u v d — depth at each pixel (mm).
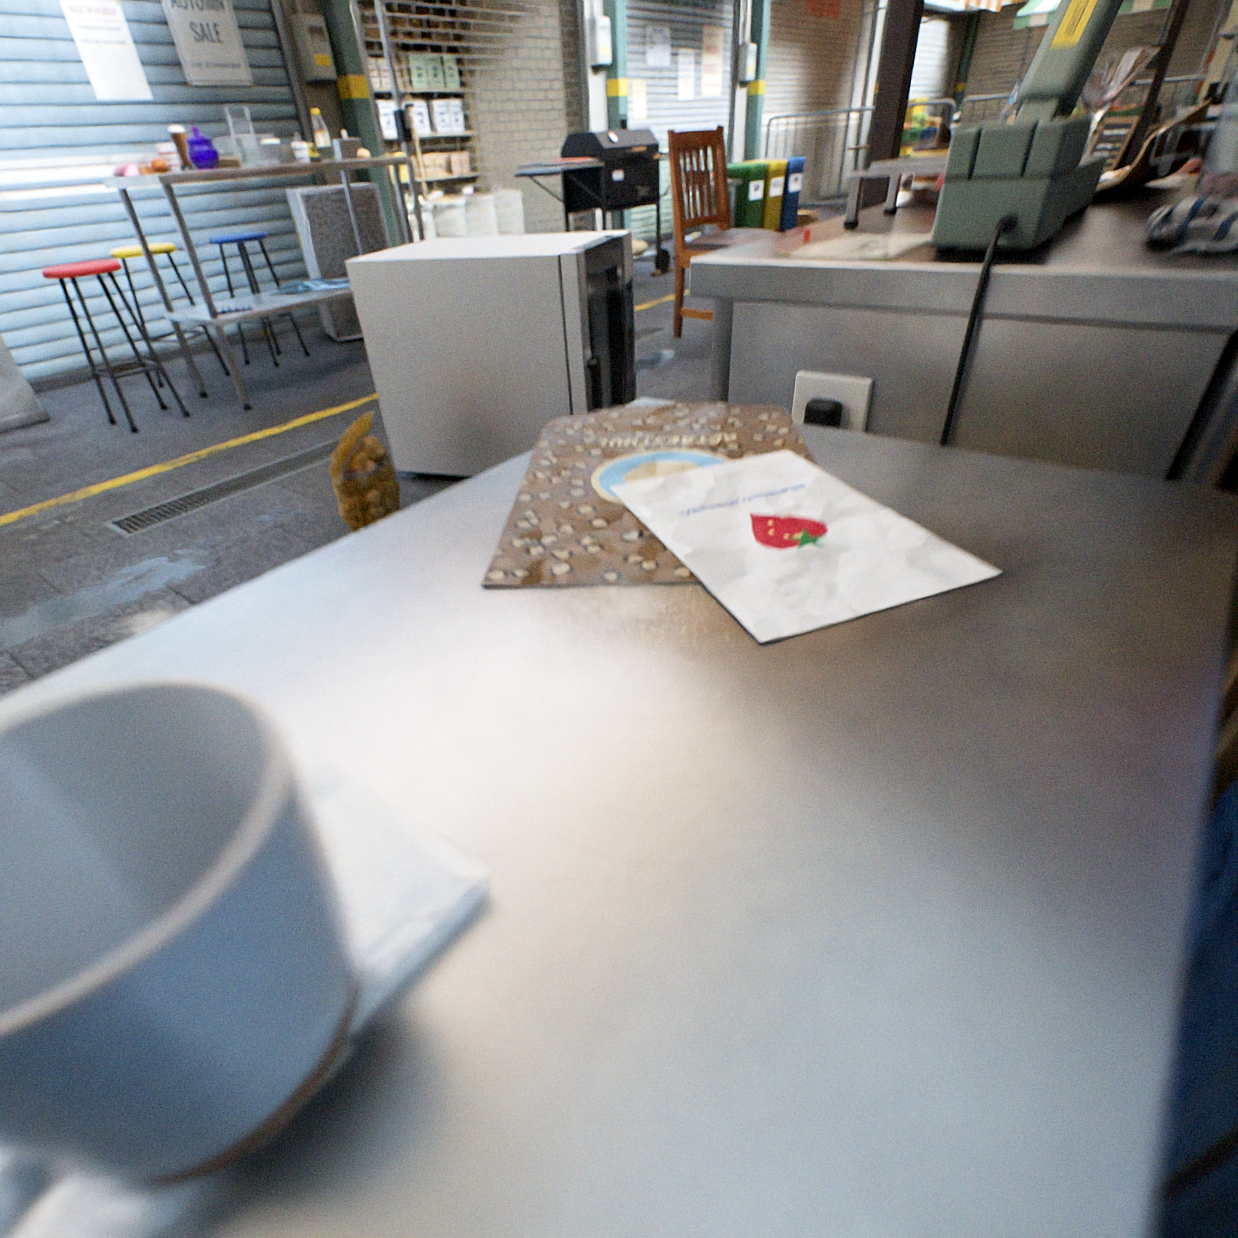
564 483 549
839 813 270
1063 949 220
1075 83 630
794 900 240
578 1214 173
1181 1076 465
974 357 651
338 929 172
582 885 251
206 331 3870
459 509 526
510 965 228
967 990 212
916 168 829
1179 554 406
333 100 4673
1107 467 628
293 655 382
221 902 127
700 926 235
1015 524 450
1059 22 650
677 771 293
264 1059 150
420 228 4193
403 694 348
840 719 313
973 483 504
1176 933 222
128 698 178
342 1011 179
